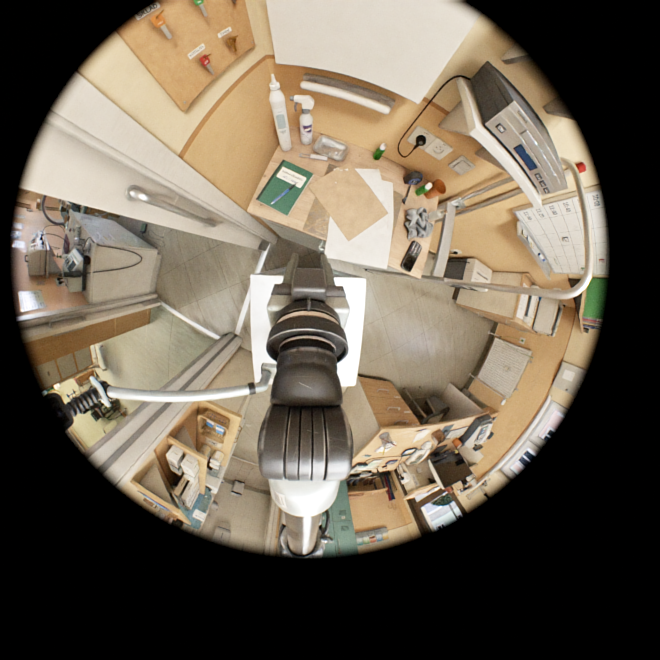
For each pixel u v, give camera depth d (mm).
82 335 485
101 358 1342
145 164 176
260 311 522
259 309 522
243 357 1255
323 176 566
